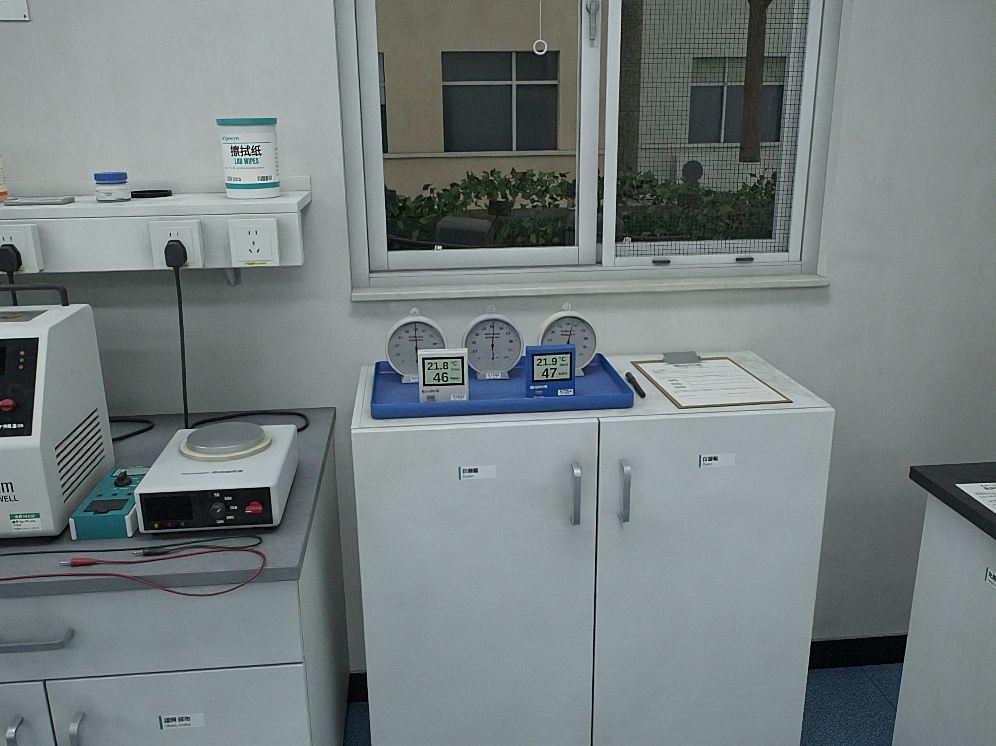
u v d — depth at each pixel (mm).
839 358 2100
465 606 1690
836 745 2063
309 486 1579
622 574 1702
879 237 2022
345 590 2154
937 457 2204
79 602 1323
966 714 1550
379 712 1741
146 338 1928
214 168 1838
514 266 2049
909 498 2231
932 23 1893
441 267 2024
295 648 1381
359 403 1715
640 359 1992
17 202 1621
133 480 1511
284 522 1441
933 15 1888
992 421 2189
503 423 1597
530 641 1726
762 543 1712
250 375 1974
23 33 1731
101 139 1801
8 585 1267
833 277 2039
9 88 1757
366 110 1909
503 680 1747
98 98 1778
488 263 2032
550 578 1690
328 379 1994
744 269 2060
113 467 1568
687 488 1662
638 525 1675
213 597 1342
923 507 2243
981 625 1498
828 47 1931
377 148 1934
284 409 1997
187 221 1579
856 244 2021
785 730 1850
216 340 1944
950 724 1599
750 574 1730
